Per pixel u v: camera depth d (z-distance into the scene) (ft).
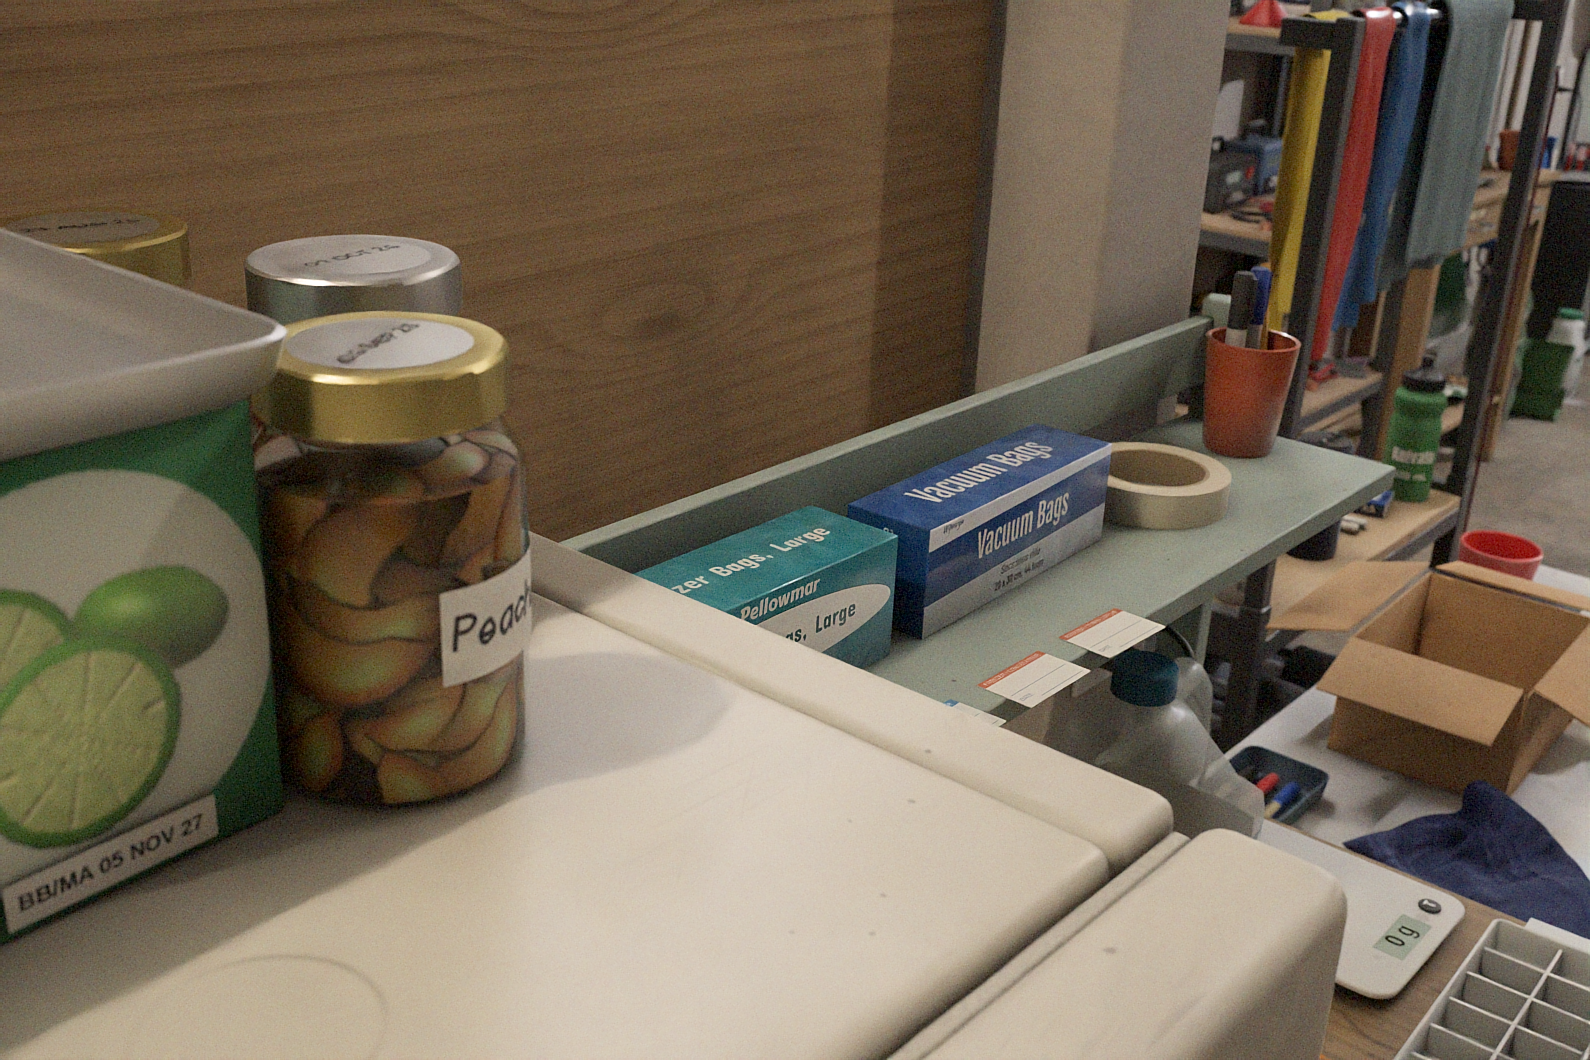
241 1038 1.278
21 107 2.388
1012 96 4.224
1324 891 1.530
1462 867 5.326
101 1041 1.268
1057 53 4.108
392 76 2.847
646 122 3.328
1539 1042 3.867
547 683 1.835
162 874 1.473
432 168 2.963
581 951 1.395
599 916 1.441
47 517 1.295
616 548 2.926
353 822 1.562
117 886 1.443
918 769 1.696
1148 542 3.722
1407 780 6.154
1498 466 16.950
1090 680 4.761
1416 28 6.684
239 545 1.450
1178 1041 1.330
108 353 1.476
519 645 1.606
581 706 1.789
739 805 1.617
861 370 4.113
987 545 3.313
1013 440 3.626
